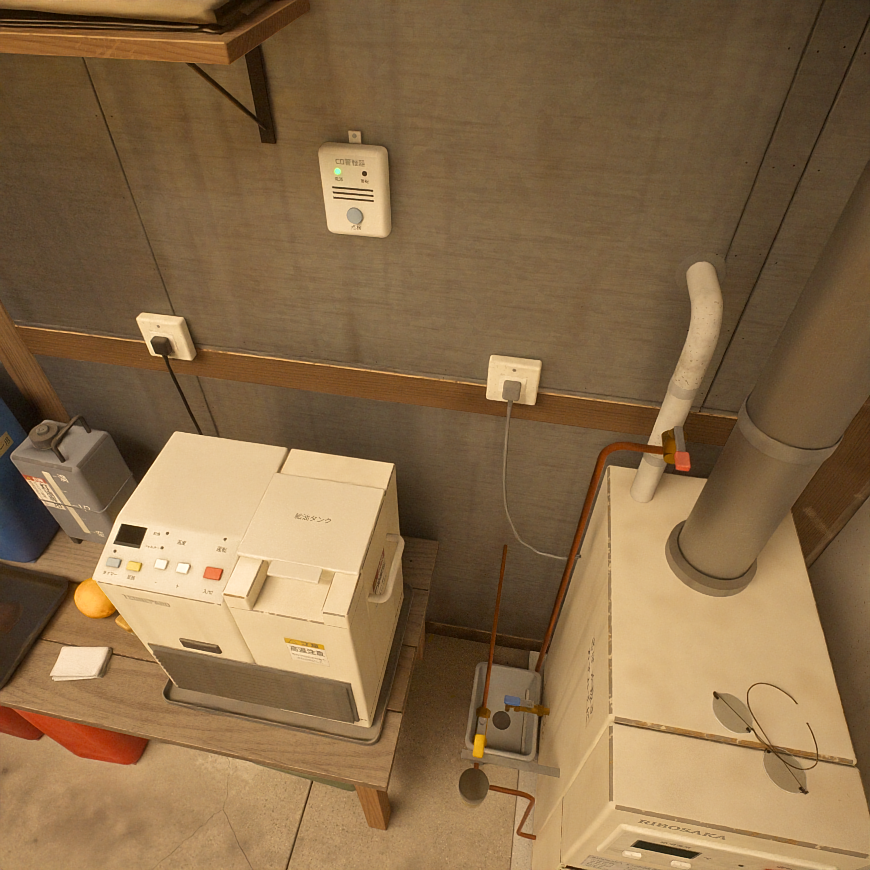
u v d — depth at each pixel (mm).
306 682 962
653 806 691
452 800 1458
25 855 1371
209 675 1011
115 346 1145
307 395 1145
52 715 1122
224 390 1179
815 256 782
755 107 677
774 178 725
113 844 1388
